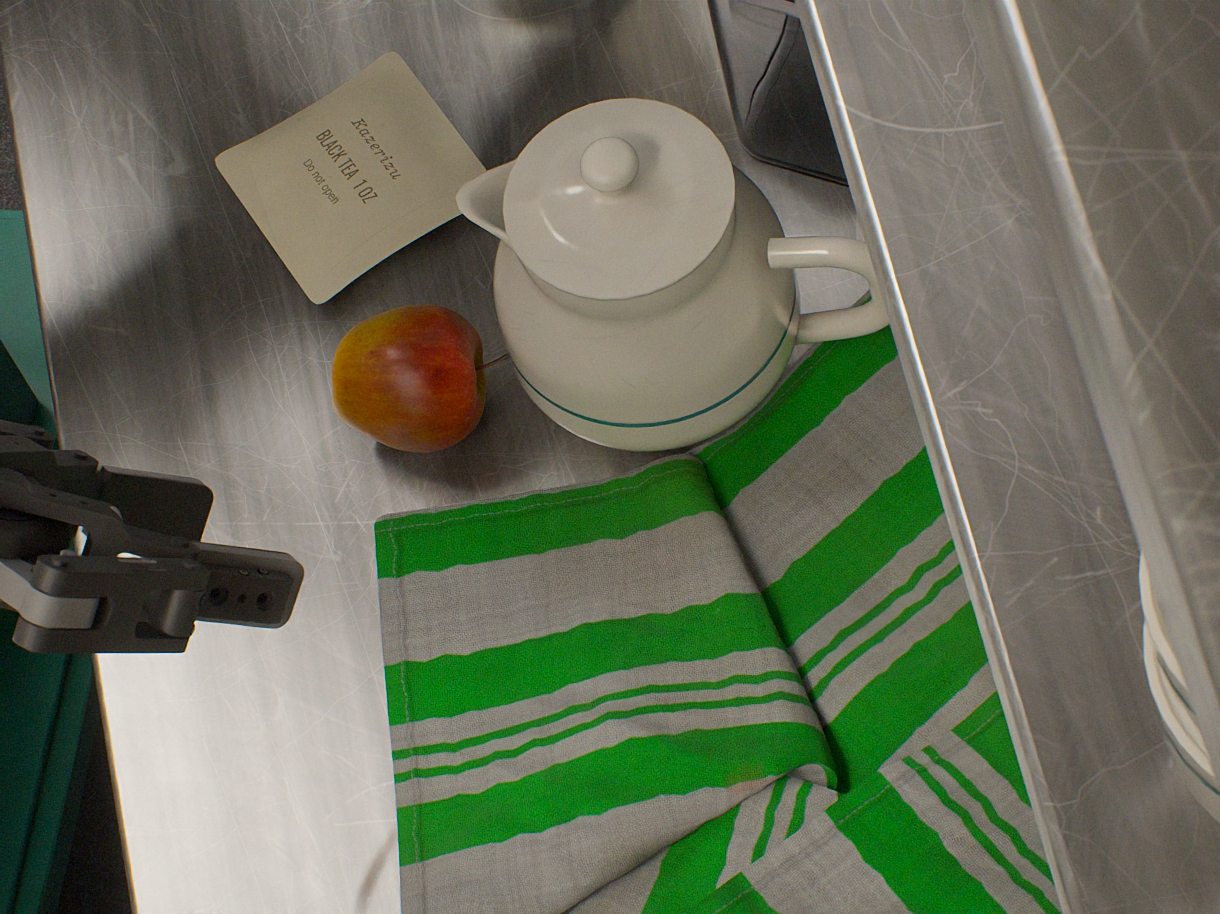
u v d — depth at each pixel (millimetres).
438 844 1393
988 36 431
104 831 2420
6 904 2165
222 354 1520
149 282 1542
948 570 1420
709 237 1360
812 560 1431
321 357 1512
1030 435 771
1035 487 765
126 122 1584
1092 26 413
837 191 1511
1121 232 400
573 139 1384
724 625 1408
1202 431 387
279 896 1400
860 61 822
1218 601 377
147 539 1004
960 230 797
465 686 1428
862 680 1394
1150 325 394
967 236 796
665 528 1439
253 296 1531
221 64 1590
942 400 778
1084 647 746
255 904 1400
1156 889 719
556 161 1380
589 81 1556
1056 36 413
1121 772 732
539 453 1474
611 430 1422
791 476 1450
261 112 1575
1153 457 387
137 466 1501
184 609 990
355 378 1445
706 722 1380
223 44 1595
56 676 2232
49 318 1542
